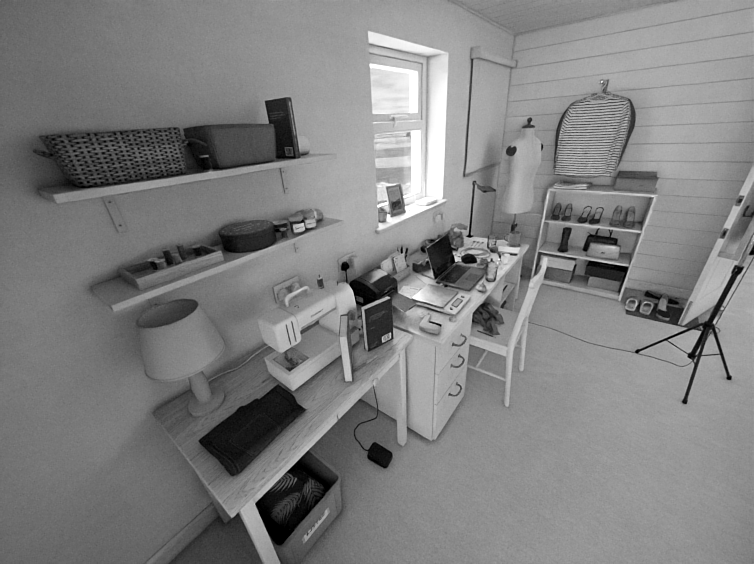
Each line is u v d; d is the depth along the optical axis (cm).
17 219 76.6
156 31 88.7
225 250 111.4
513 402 196.1
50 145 67.4
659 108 252.2
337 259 172.4
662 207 274.5
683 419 178.2
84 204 85.5
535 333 256.9
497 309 210.9
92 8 78.0
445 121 229.4
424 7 179.1
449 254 205.2
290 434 99.9
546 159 314.4
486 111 278.1
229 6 101.6
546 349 238.5
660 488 146.7
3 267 76.7
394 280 168.7
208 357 98.3
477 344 188.1
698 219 263.4
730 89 226.5
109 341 97.7
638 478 151.3
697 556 123.8
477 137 275.8
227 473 89.6
